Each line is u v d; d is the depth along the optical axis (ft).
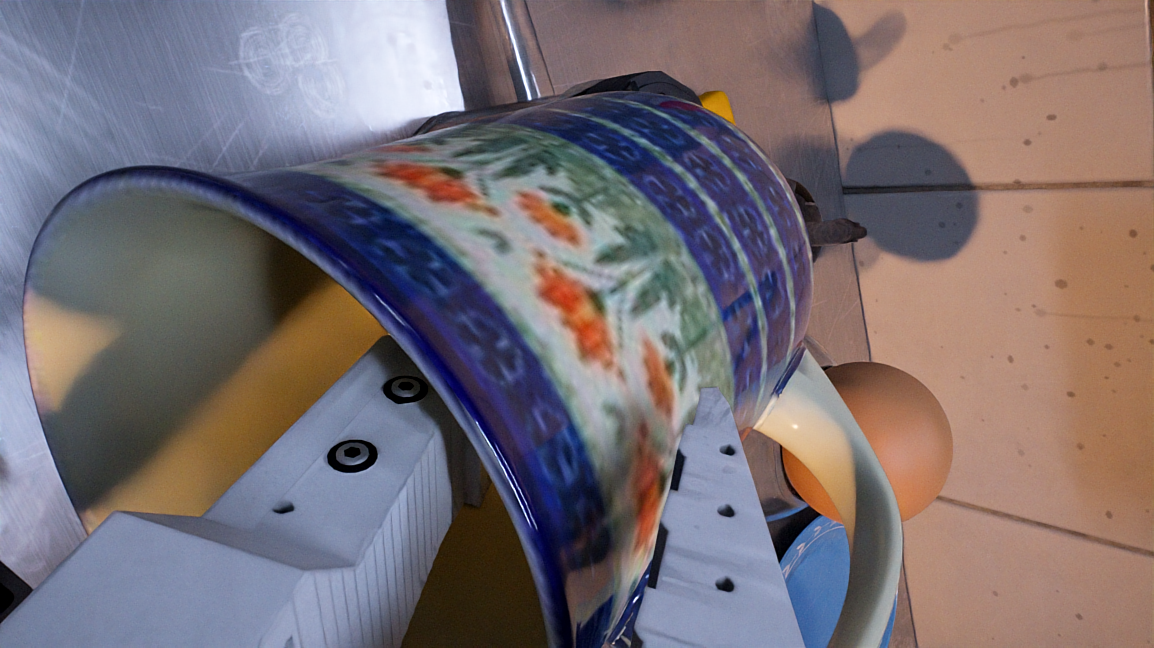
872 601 0.460
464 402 0.281
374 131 1.054
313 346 0.559
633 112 0.536
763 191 0.548
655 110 0.551
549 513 0.299
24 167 0.833
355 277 0.284
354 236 0.308
